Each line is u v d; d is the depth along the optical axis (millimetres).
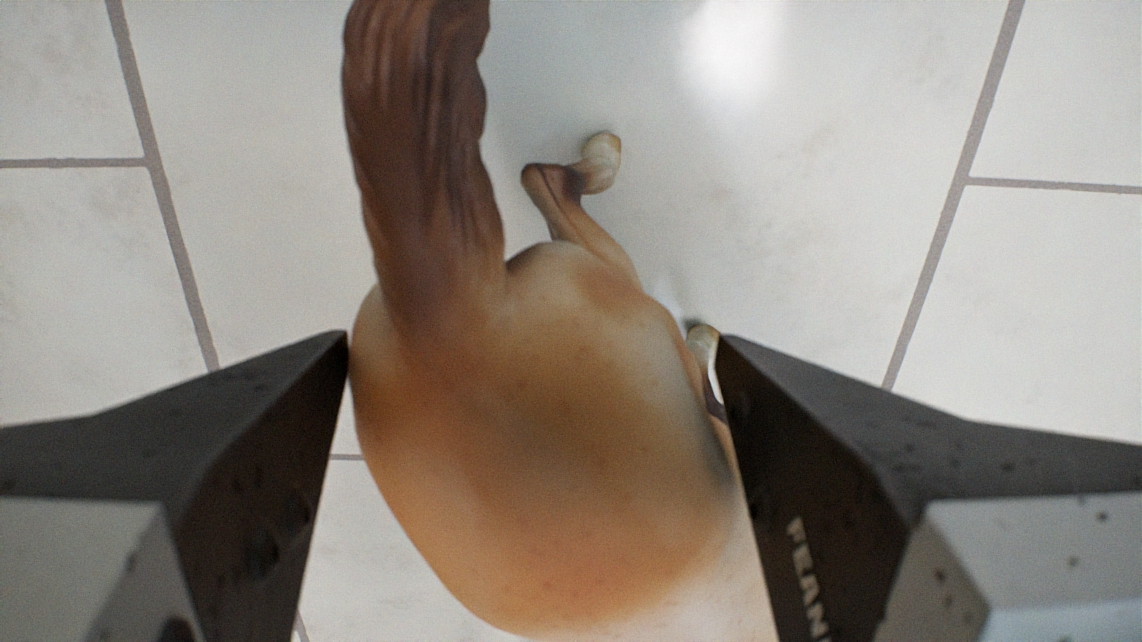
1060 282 230
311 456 94
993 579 51
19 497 56
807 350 243
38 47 177
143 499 57
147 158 196
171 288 221
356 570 303
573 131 197
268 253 215
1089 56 188
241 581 69
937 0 179
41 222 206
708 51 186
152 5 173
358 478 271
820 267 224
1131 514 57
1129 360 251
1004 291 231
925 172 207
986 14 181
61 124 189
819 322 236
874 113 196
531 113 194
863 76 190
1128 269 228
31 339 230
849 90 192
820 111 196
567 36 183
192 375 241
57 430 67
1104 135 201
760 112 195
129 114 189
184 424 71
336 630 329
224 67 183
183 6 174
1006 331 241
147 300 223
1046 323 240
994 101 195
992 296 232
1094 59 188
